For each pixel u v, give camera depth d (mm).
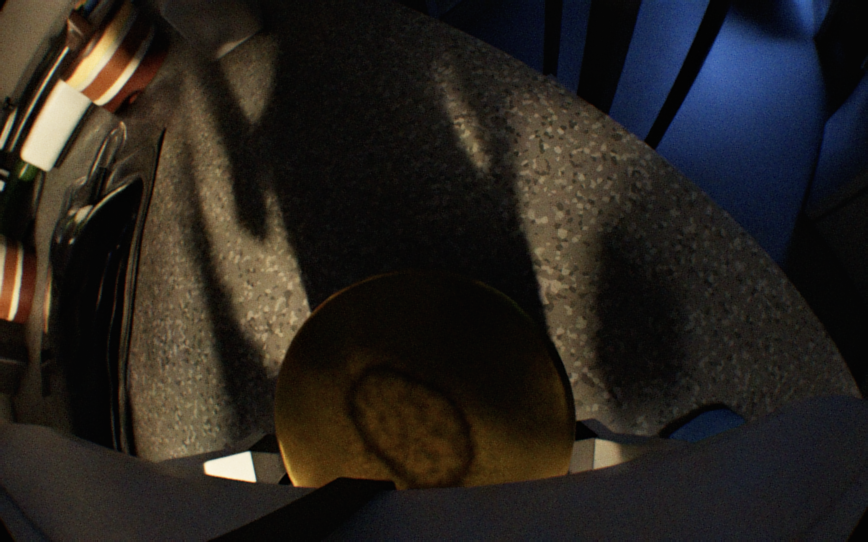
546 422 74
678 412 109
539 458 72
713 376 108
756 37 987
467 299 84
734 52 1001
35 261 230
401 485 77
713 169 950
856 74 777
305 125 170
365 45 174
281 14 200
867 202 489
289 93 178
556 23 746
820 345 95
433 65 161
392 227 147
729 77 990
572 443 72
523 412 75
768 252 855
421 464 77
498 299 82
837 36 834
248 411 144
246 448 85
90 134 242
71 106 223
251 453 84
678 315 116
